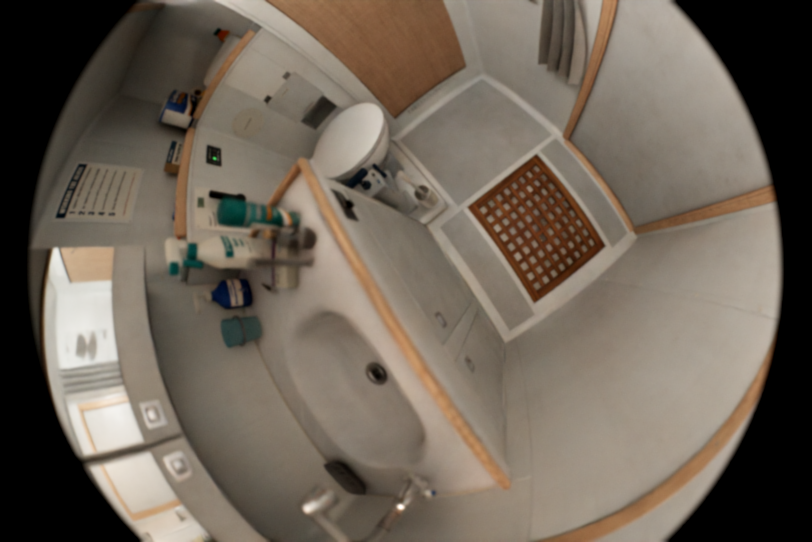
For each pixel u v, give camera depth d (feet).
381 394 1.566
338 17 1.332
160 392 0.473
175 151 1.336
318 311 1.283
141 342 0.500
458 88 3.405
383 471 1.113
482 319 2.862
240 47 1.075
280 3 0.810
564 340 1.947
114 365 0.282
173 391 0.760
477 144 3.390
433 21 1.806
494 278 3.377
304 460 1.230
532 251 3.116
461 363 1.441
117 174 0.689
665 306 0.870
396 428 1.414
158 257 1.100
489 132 3.282
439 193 3.667
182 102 1.331
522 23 1.271
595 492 0.329
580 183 2.688
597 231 2.622
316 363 1.600
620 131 1.442
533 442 0.984
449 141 3.595
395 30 1.813
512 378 2.052
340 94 2.576
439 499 0.898
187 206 1.165
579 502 0.341
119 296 0.451
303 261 1.174
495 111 3.195
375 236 1.617
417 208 3.581
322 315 1.356
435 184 3.737
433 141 3.719
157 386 0.474
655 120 0.797
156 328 0.870
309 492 0.572
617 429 0.557
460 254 3.600
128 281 0.536
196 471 0.366
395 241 1.913
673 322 0.690
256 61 1.382
